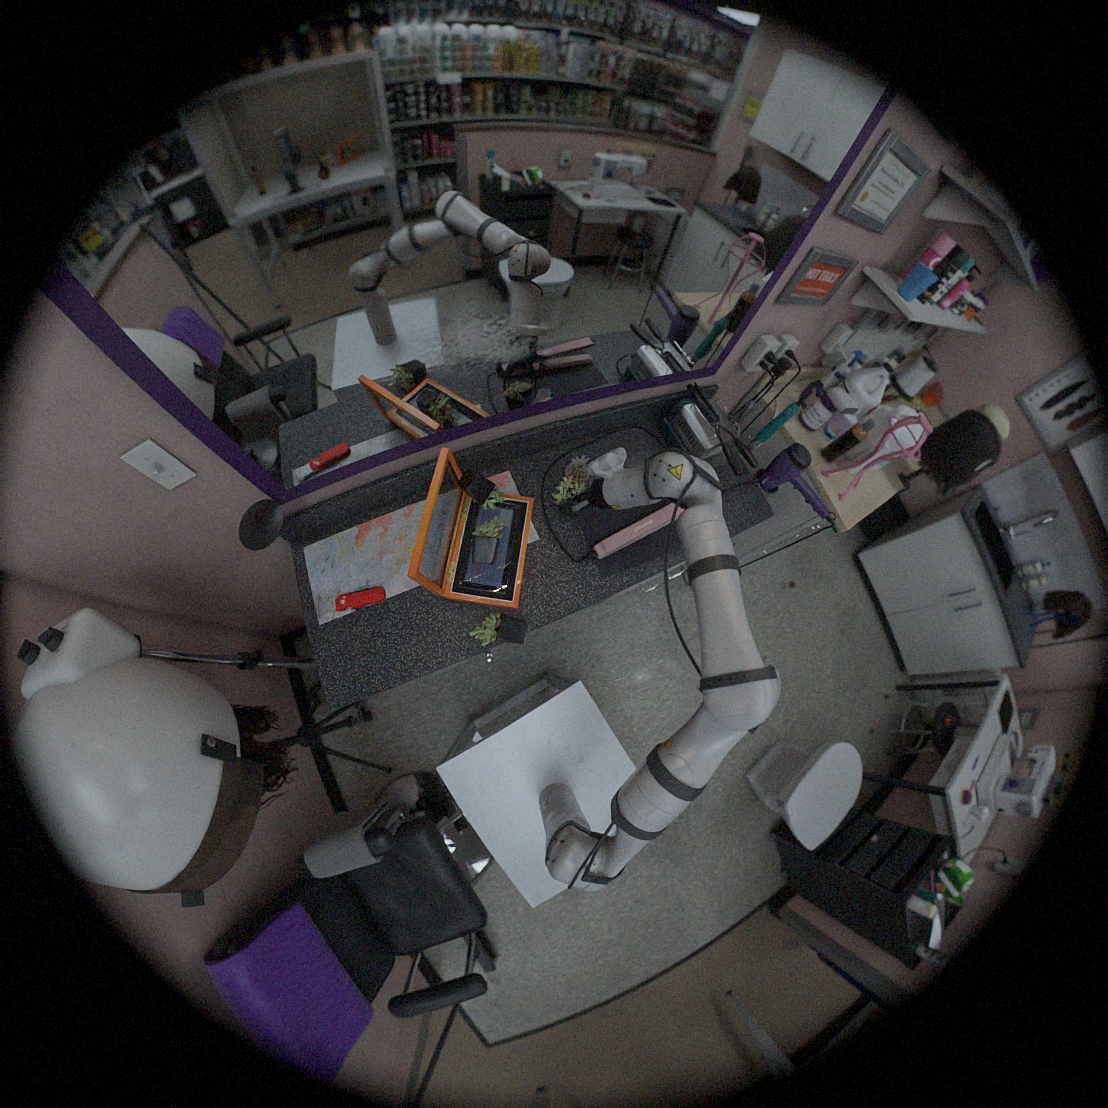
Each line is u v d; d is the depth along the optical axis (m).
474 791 0.727
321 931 0.546
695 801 1.375
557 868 0.434
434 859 0.813
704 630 0.394
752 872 1.260
